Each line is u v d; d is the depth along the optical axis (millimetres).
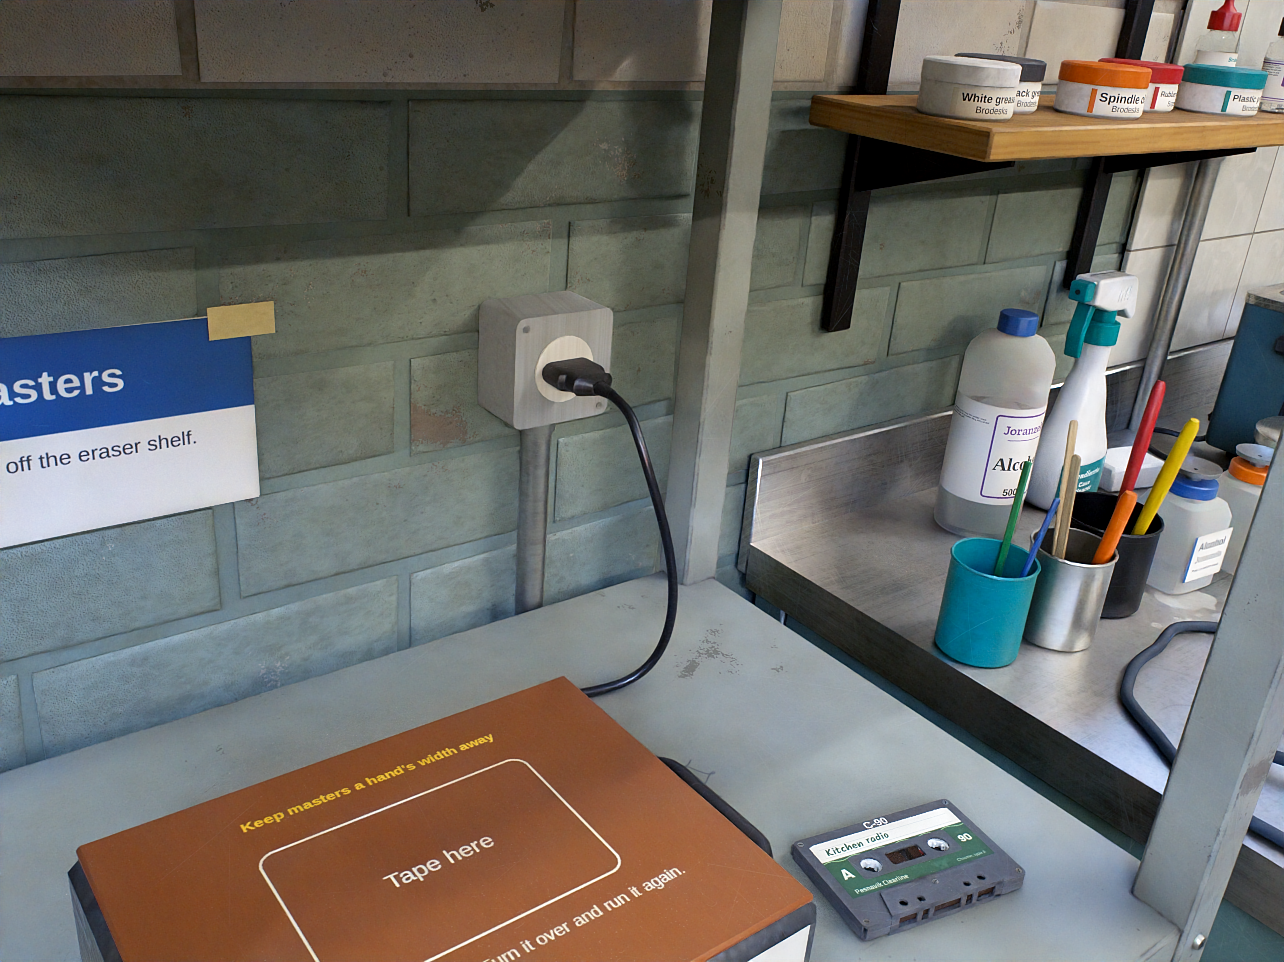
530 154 701
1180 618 882
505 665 735
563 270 752
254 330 632
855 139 850
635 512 874
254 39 579
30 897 533
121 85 554
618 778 506
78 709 654
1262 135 893
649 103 742
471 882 443
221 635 693
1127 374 1221
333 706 682
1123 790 704
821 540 955
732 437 907
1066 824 637
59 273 564
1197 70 900
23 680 633
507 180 697
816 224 876
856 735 696
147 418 615
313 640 735
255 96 594
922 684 819
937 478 1073
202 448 640
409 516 746
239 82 586
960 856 592
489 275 717
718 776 651
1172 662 822
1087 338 1001
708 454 810
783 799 637
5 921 519
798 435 953
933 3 866
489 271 715
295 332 652
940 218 964
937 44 885
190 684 692
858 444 980
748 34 695
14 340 561
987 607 775
